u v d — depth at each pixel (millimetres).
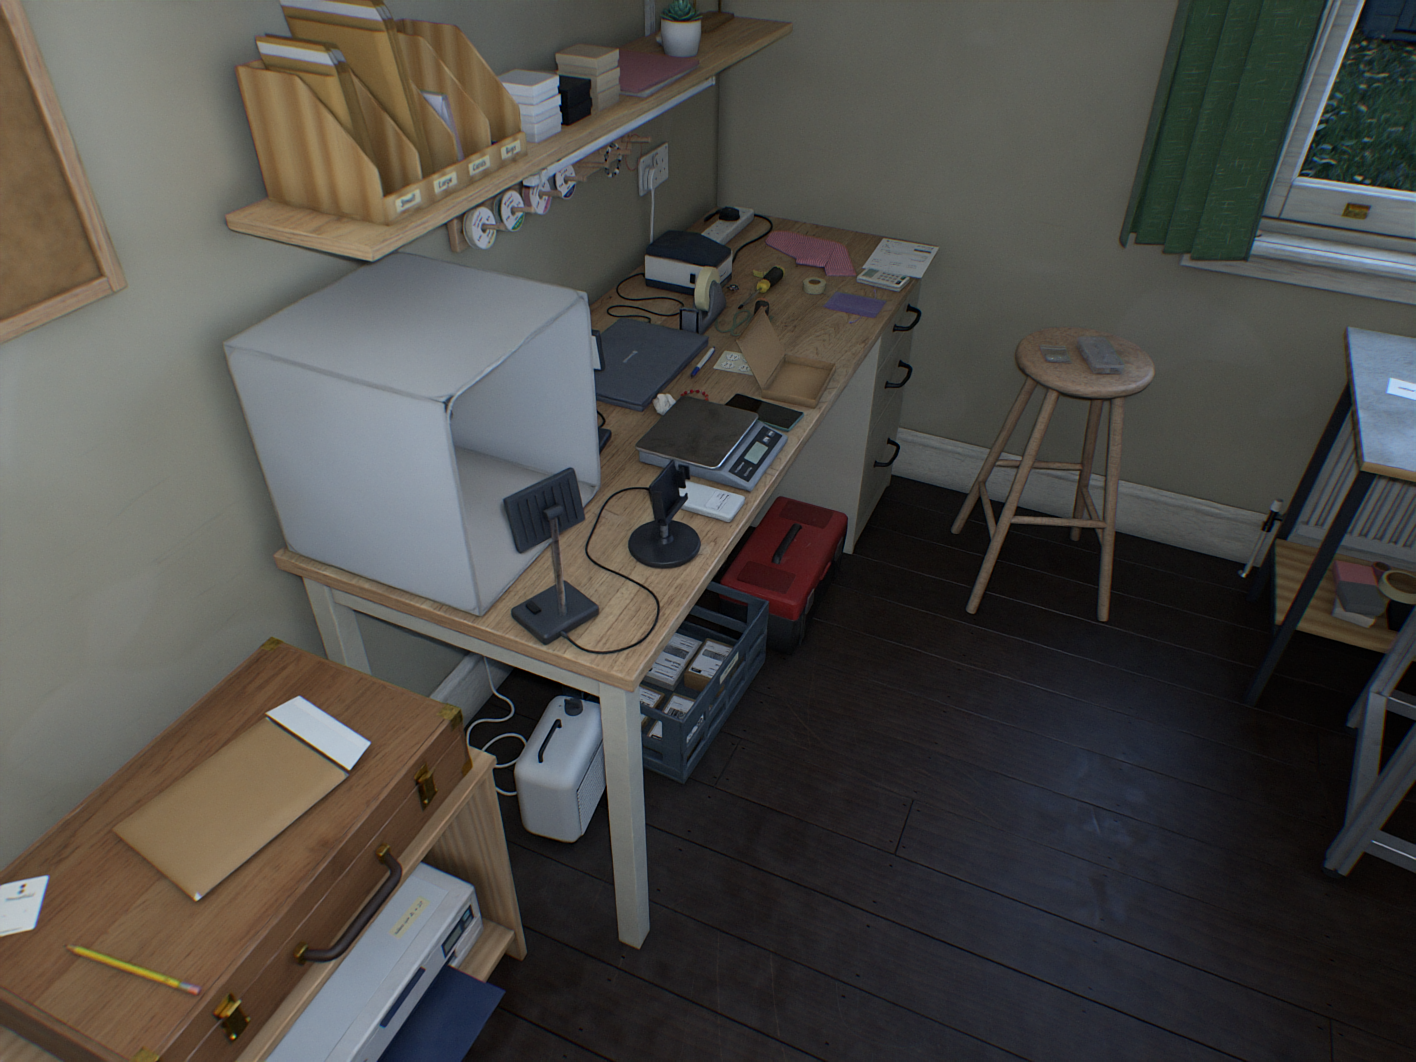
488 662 2269
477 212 1750
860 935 1871
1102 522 2437
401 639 1958
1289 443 2546
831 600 2610
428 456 1284
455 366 1289
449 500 1317
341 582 1506
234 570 1504
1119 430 2309
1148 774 2183
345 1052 1445
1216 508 2715
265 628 1599
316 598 1599
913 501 2965
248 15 1272
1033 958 1842
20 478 1159
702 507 1636
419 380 1259
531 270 2032
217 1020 1077
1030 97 2335
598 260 2276
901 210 2612
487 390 1673
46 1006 1048
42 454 1176
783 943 1855
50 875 1168
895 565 2728
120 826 1205
